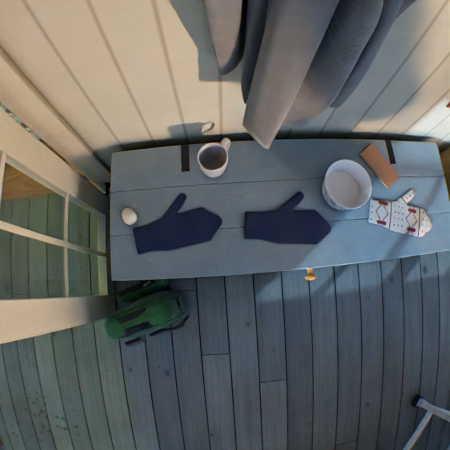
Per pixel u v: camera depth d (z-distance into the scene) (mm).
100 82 670
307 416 1273
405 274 1383
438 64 593
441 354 1304
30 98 636
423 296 1362
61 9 413
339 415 1269
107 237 1335
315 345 1334
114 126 898
